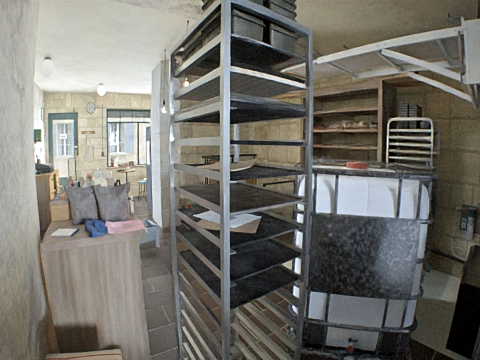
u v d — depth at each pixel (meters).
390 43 1.906
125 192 1.544
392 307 1.434
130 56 4.068
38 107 5.021
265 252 1.124
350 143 3.982
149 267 3.155
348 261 1.491
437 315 1.938
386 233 1.392
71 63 3.935
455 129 2.506
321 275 1.562
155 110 4.793
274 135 5.650
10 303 0.722
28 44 1.062
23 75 1.026
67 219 1.499
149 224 3.829
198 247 1.169
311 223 1.596
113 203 1.464
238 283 1.079
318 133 4.375
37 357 0.926
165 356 1.735
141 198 7.100
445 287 2.358
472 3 1.710
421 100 2.881
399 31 2.758
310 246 1.573
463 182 2.452
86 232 1.296
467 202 2.410
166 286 2.738
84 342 1.219
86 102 6.458
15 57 0.879
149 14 2.717
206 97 1.258
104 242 1.276
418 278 1.380
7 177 0.828
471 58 1.258
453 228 2.574
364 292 1.466
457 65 1.944
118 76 5.216
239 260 1.043
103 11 2.469
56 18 2.353
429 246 2.763
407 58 1.792
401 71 2.511
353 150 3.932
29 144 1.184
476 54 1.222
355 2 2.339
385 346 1.467
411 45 1.938
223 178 0.796
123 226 1.435
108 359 0.927
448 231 2.634
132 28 3.023
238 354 1.549
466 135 2.384
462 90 2.376
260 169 1.207
